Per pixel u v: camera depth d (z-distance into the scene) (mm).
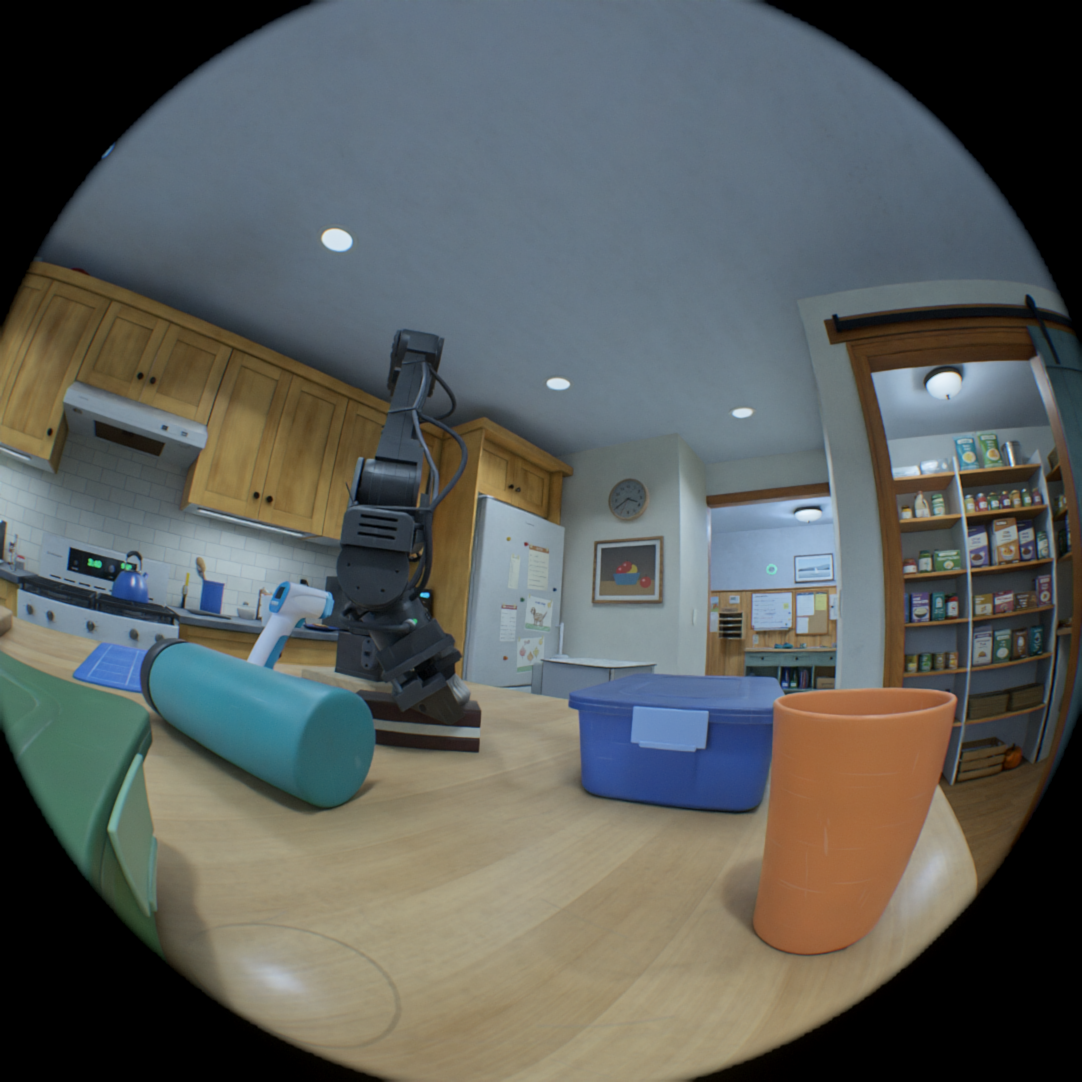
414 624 372
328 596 563
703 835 206
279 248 1413
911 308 1211
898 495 2508
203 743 223
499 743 413
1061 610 1402
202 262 1382
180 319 1514
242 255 1406
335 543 2405
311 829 177
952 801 1350
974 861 656
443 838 198
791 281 1461
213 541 1955
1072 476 685
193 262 1364
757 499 3186
